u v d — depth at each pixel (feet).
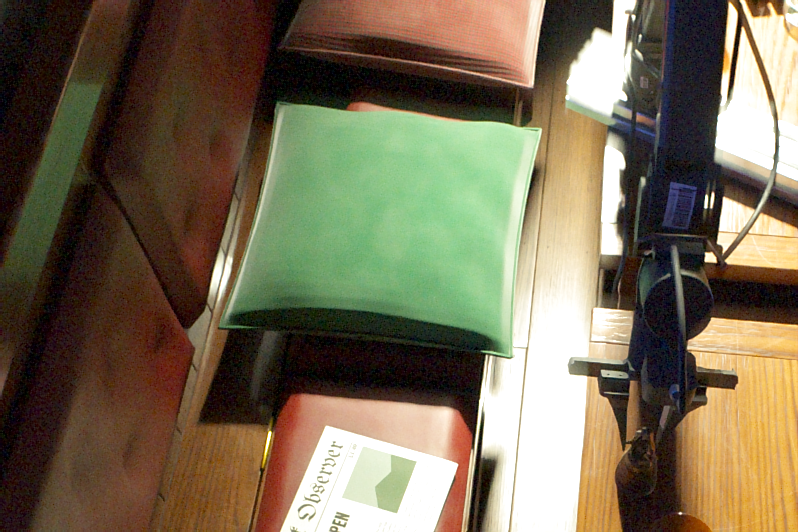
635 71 3.980
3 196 3.158
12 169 3.200
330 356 4.847
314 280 4.544
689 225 2.892
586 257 6.952
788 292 6.908
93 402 3.573
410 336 4.619
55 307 3.430
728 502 3.595
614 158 4.181
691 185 2.838
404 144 4.821
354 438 4.631
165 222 4.066
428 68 5.310
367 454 4.601
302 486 4.527
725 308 6.837
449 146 4.829
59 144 3.349
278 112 5.111
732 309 6.836
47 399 3.330
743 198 4.128
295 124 4.938
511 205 4.832
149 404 4.069
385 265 4.557
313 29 5.241
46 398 3.328
